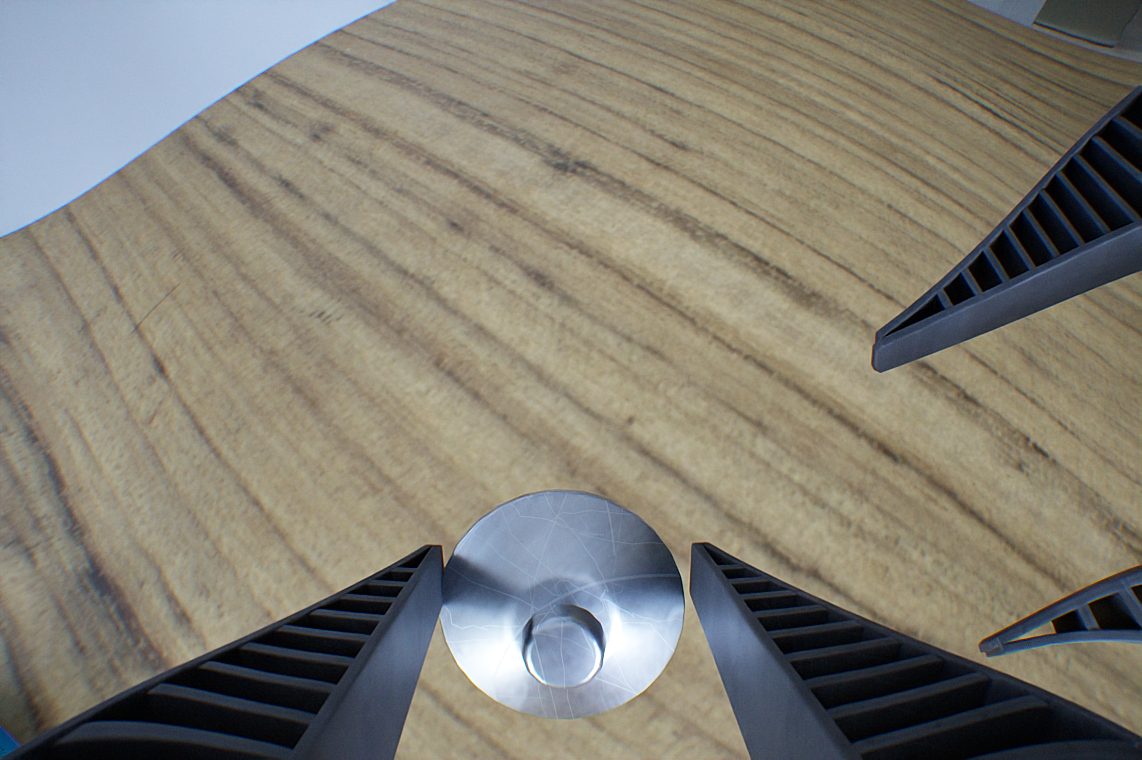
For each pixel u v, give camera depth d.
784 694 0.077
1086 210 0.118
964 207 0.422
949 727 0.057
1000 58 0.600
